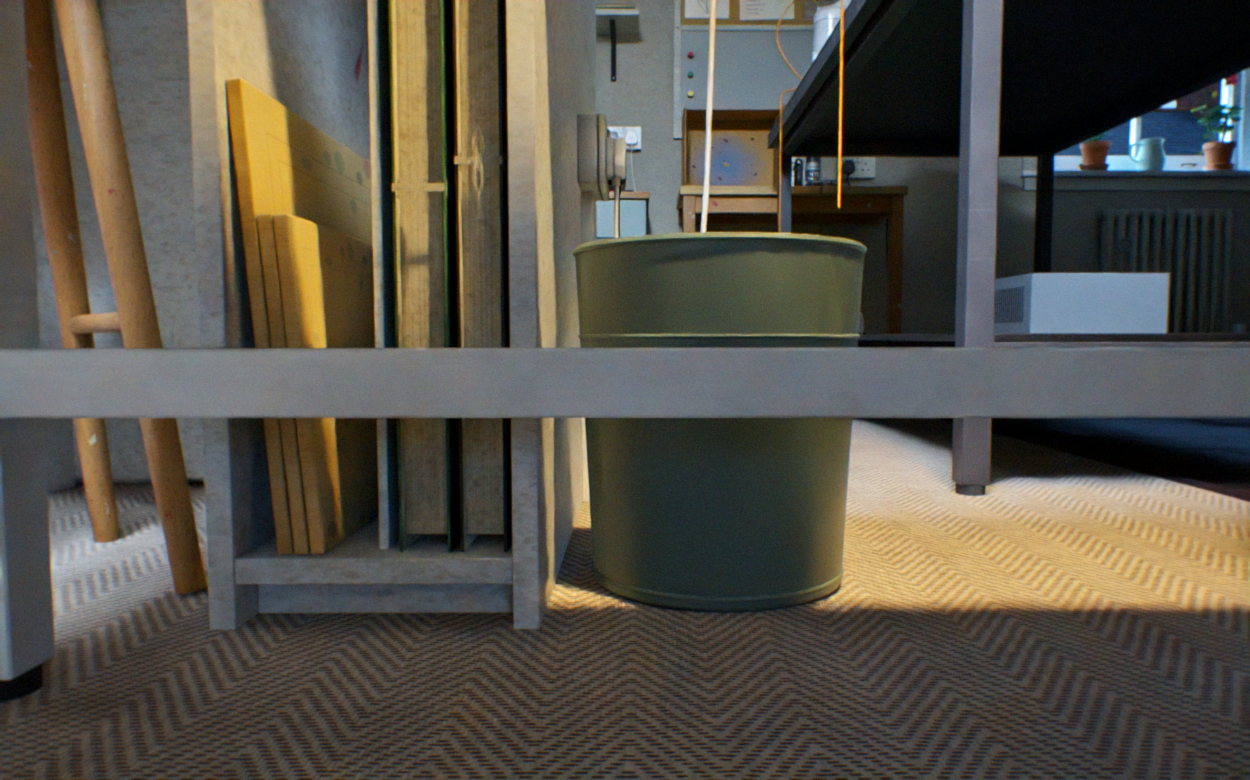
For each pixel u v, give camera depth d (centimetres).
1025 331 169.3
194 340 128.6
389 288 68.7
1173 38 183.4
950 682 56.0
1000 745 47.4
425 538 72.3
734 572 69.3
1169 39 184.0
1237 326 338.6
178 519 74.8
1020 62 199.3
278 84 73.9
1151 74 208.6
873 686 55.4
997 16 116.8
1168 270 335.3
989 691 54.6
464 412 51.0
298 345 65.6
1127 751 46.7
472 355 50.7
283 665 58.9
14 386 51.3
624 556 72.8
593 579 79.8
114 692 54.5
